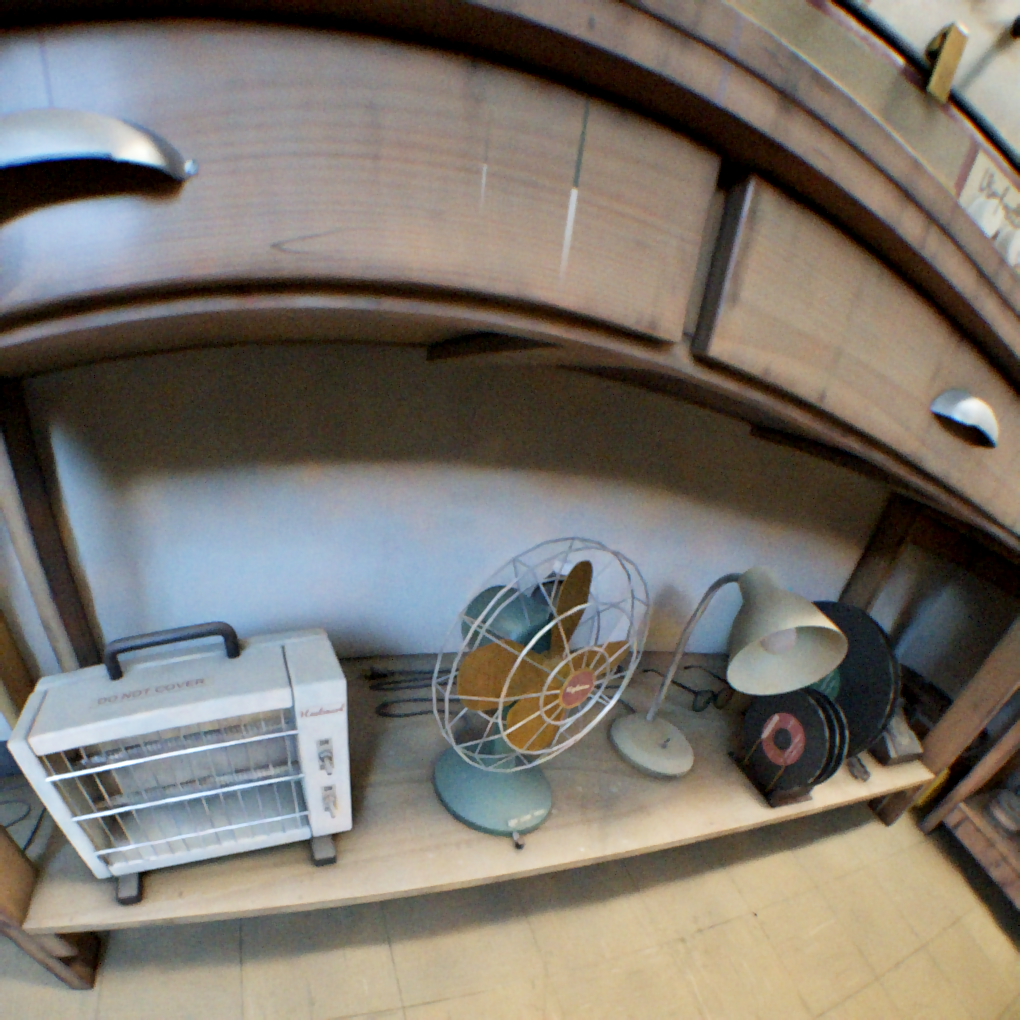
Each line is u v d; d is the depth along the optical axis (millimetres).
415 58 78
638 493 738
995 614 881
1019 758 818
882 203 98
